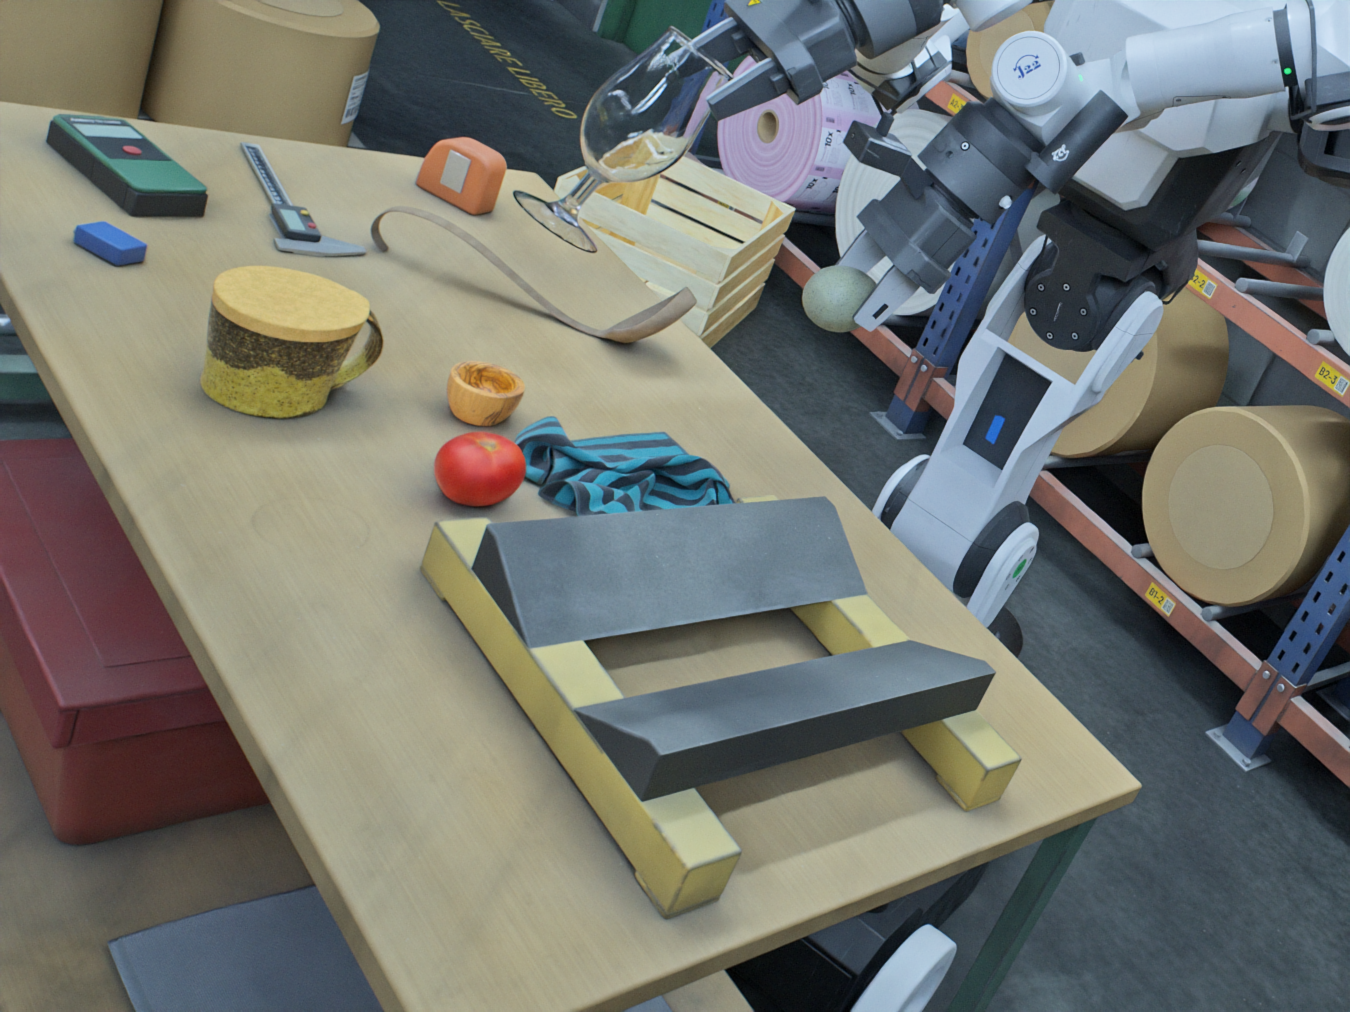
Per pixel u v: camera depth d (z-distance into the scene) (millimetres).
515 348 1337
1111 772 1184
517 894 805
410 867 788
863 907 939
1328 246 3299
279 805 799
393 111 3623
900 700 1002
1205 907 2325
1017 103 1131
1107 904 2218
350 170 1502
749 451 1373
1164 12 1412
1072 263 1610
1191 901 2322
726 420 1406
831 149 3598
